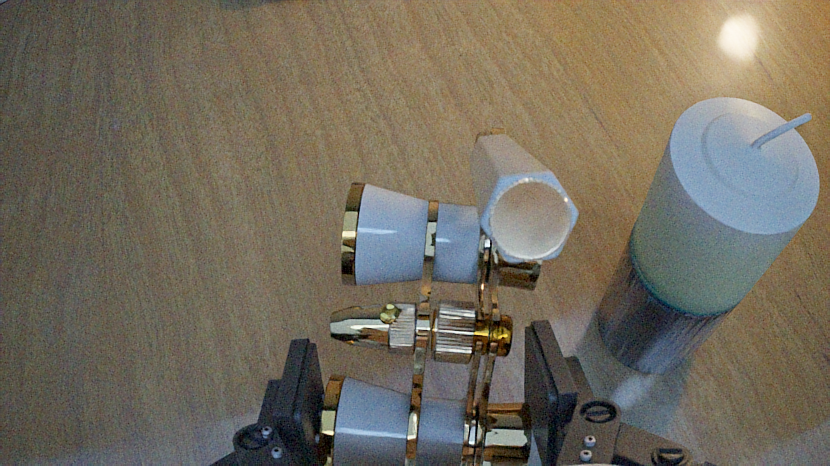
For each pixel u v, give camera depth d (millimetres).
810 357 304
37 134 422
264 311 341
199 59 442
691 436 292
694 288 227
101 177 396
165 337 337
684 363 310
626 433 153
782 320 317
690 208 198
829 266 329
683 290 232
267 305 343
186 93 426
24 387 325
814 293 322
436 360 177
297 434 162
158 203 381
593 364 315
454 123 395
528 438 181
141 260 362
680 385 305
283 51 438
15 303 353
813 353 305
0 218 387
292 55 435
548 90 404
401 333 174
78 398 321
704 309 238
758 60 411
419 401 182
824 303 319
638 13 437
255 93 420
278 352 329
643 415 300
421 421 184
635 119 389
